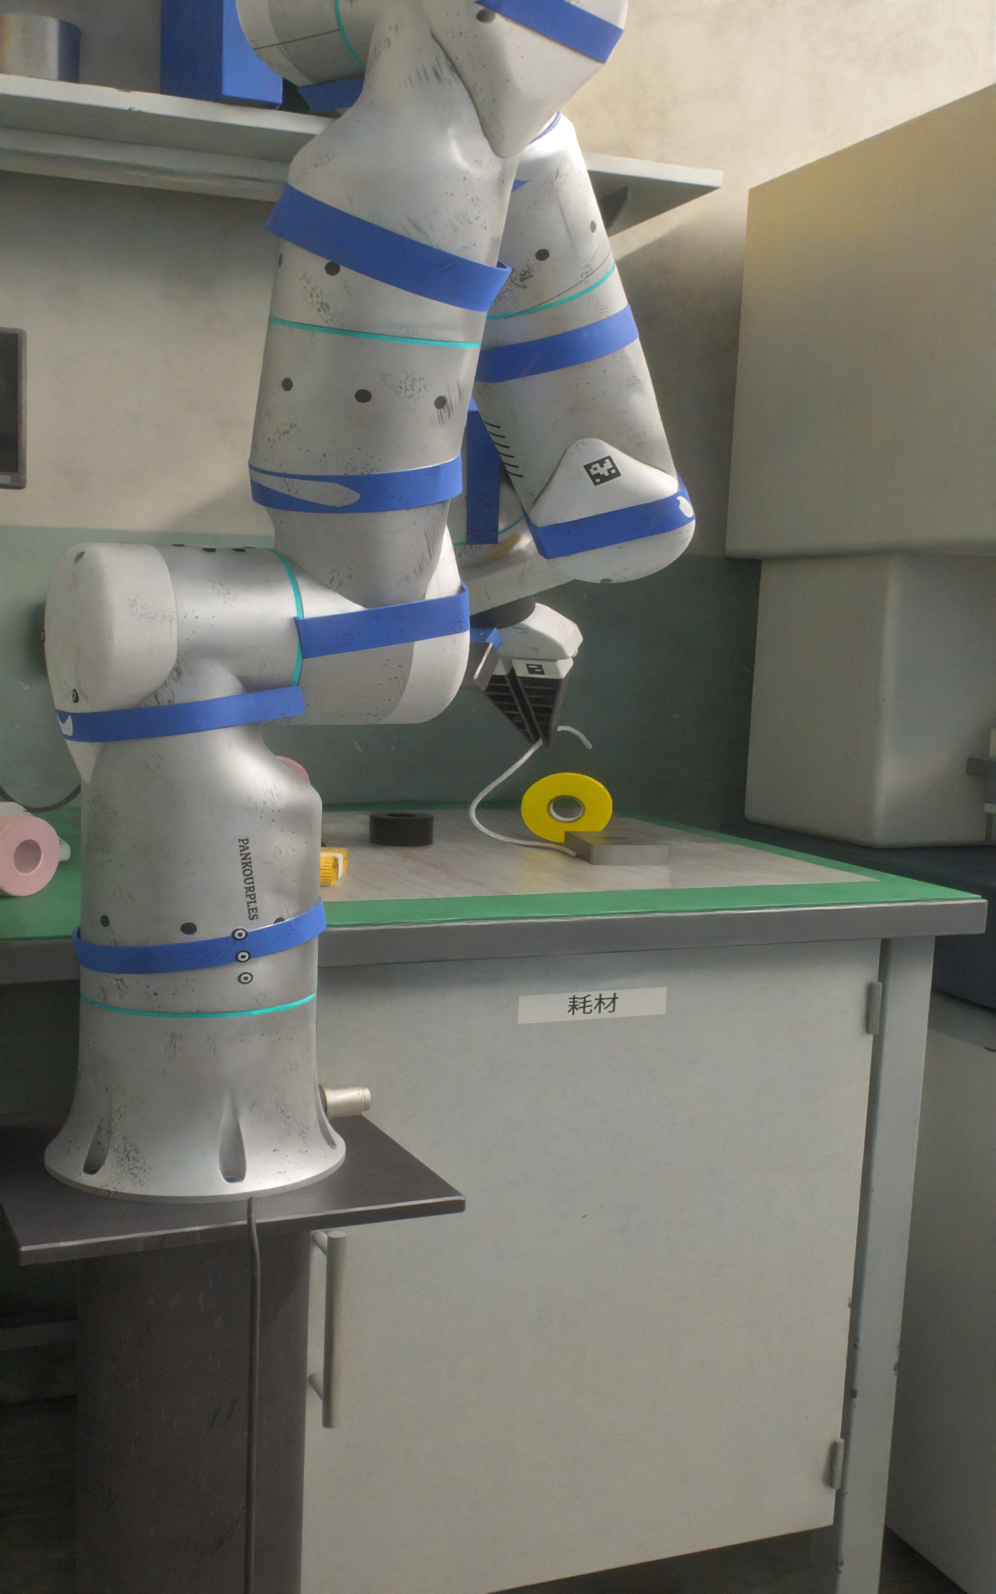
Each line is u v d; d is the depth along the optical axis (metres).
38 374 1.600
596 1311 1.213
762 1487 1.293
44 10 1.551
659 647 1.882
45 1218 0.834
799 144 1.843
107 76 1.579
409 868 1.305
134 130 1.429
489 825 1.594
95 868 0.873
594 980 1.169
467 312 0.814
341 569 0.861
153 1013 0.865
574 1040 1.171
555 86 0.768
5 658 1.632
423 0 0.741
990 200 1.416
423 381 0.816
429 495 0.850
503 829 1.566
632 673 1.875
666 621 1.880
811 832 1.769
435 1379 1.175
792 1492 1.304
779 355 1.718
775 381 1.726
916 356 1.512
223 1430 0.904
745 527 1.786
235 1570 0.921
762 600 1.844
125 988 0.868
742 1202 1.243
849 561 1.692
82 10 1.562
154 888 0.854
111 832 0.861
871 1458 1.327
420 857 1.367
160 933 0.857
